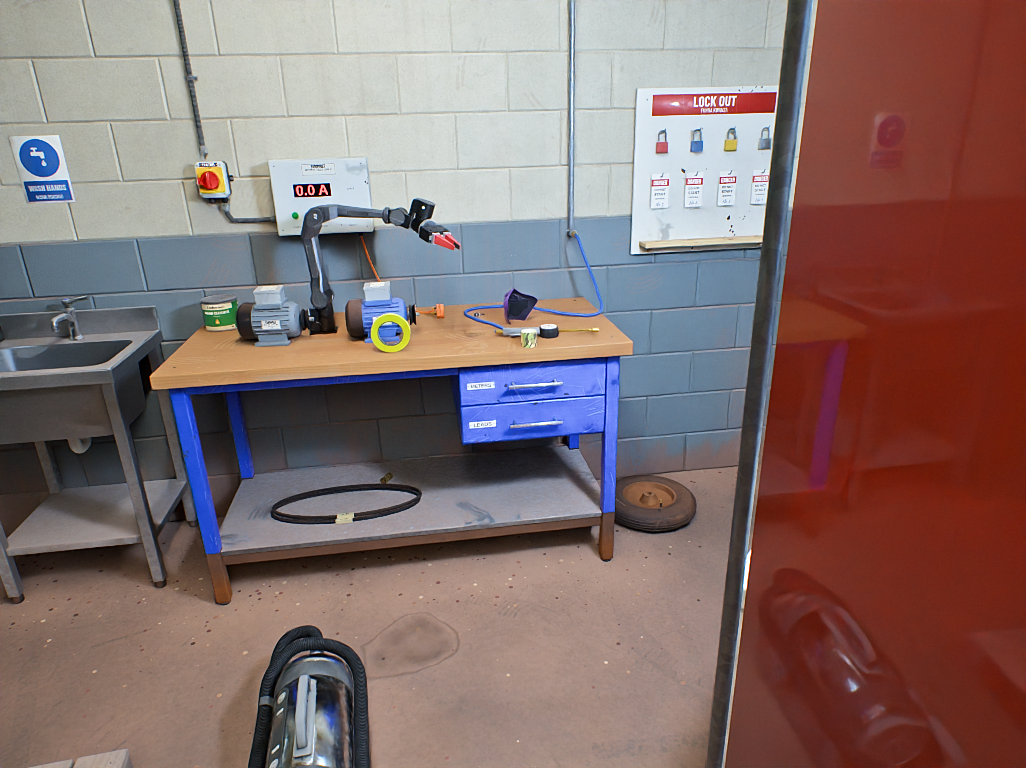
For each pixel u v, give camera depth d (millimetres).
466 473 2792
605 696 1946
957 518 462
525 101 2505
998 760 443
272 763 1495
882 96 502
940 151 451
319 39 2337
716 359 3006
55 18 2203
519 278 2741
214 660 2121
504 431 2292
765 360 706
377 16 2337
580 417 2316
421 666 2074
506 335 2280
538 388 2254
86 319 2524
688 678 2001
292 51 2337
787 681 710
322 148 2461
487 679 2018
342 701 1674
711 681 1988
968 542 454
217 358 2151
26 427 2231
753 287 2909
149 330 2572
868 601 565
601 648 2126
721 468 3212
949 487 467
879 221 515
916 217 477
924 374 482
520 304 2461
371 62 2385
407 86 2430
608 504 2456
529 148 2568
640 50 2507
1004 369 415
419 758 1770
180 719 1910
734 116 2609
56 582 2518
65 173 2364
